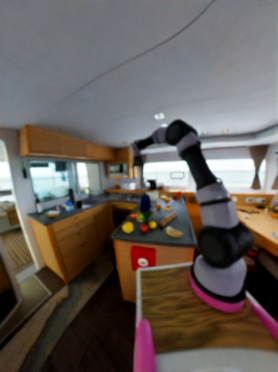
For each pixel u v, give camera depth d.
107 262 1.493
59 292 0.985
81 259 1.326
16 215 1.917
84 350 0.642
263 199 1.406
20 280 1.094
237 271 0.232
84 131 1.307
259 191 1.555
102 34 0.343
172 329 0.206
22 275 1.153
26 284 1.053
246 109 0.782
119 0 0.289
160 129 0.474
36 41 0.364
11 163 1.025
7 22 0.341
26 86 0.527
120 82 0.583
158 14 0.308
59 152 1.283
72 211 1.315
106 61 0.438
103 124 1.161
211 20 0.325
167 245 0.666
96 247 1.595
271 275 0.776
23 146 1.008
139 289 0.316
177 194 1.818
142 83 0.599
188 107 0.854
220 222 0.258
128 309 0.864
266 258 0.829
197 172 0.333
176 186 2.331
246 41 0.378
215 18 0.323
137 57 0.427
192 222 2.810
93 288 1.070
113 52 0.400
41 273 1.202
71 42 0.362
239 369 0.174
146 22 0.320
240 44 0.382
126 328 0.724
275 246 0.678
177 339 0.193
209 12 0.313
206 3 0.301
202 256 0.302
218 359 0.177
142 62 0.453
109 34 0.343
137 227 0.901
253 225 0.965
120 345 0.647
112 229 1.975
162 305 0.259
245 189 1.683
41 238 1.111
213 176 0.309
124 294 0.883
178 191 1.960
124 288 0.868
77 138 1.513
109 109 0.877
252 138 1.262
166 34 0.346
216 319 0.217
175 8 0.301
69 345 0.664
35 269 1.250
